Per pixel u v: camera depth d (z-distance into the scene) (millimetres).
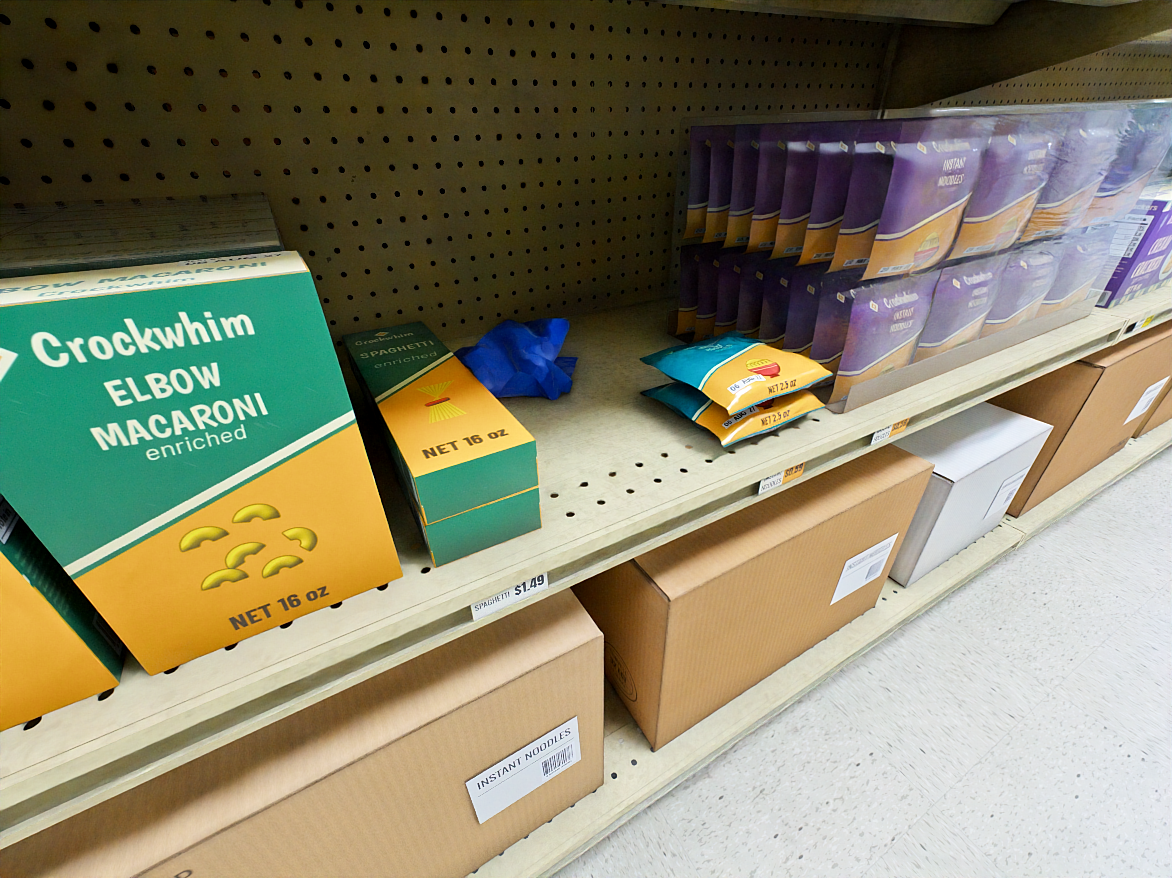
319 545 274
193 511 234
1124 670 806
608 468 407
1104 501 1149
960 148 382
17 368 183
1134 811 647
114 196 459
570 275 718
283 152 502
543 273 696
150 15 423
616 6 592
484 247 640
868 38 790
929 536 696
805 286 490
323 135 511
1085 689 780
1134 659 822
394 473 406
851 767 688
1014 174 446
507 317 699
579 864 603
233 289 203
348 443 256
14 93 408
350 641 275
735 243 545
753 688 625
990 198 449
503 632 406
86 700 250
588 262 723
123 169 454
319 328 225
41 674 236
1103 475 982
